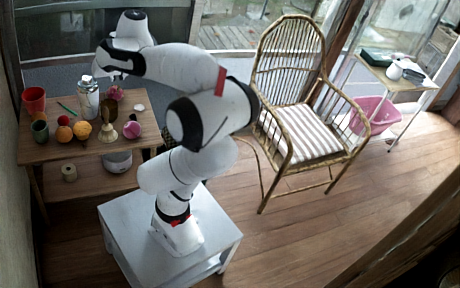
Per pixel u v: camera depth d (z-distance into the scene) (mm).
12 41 1164
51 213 1514
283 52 1826
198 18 1452
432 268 1441
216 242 1201
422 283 1502
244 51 1718
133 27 887
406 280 1607
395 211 2073
